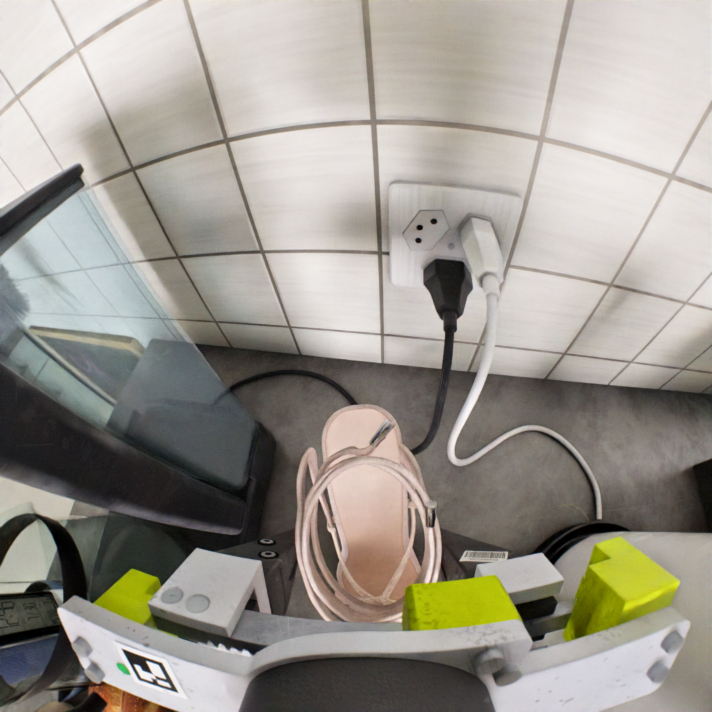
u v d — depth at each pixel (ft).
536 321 0.795
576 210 0.494
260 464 0.816
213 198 0.647
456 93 0.381
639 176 0.378
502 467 0.856
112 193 0.635
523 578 0.194
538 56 0.287
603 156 0.381
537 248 0.604
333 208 0.640
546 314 0.763
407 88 0.392
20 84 0.338
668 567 0.273
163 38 0.318
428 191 0.538
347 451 0.389
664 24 0.181
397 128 0.462
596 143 0.367
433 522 0.327
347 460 0.385
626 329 0.713
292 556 0.343
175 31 0.310
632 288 0.594
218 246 0.783
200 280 0.917
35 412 0.203
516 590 0.181
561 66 0.286
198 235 0.755
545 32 0.253
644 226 0.454
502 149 0.445
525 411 0.957
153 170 0.577
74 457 0.249
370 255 0.737
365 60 0.360
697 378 0.782
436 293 0.624
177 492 0.446
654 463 0.742
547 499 0.767
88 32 0.284
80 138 0.480
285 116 0.466
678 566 0.258
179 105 0.439
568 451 0.845
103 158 0.537
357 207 0.628
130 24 0.287
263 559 0.287
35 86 0.350
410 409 1.014
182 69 0.374
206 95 0.425
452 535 0.378
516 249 0.624
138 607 0.170
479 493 0.818
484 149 0.456
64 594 0.259
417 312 0.875
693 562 0.241
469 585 0.166
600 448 0.826
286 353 1.200
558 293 0.691
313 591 0.331
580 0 0.202
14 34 0.254
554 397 0.972
